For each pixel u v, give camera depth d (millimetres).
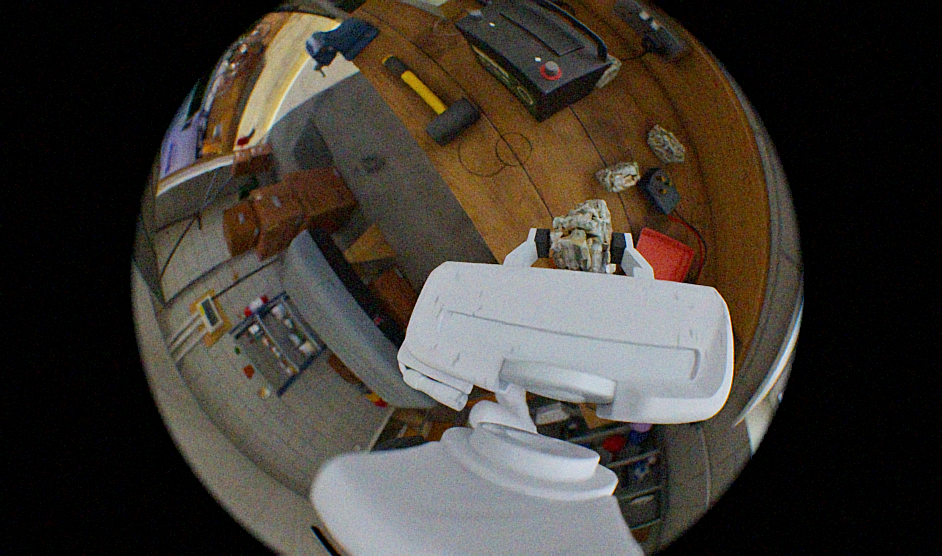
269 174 1648
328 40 162
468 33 138
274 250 1072
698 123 122
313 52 169
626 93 200
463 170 385
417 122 353
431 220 1417
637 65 143
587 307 88
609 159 289
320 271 993
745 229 117
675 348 57
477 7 156
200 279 989
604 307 84
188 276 800
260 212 769
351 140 1247
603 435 1414
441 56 258
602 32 121
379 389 1307
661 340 62
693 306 59
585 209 120
